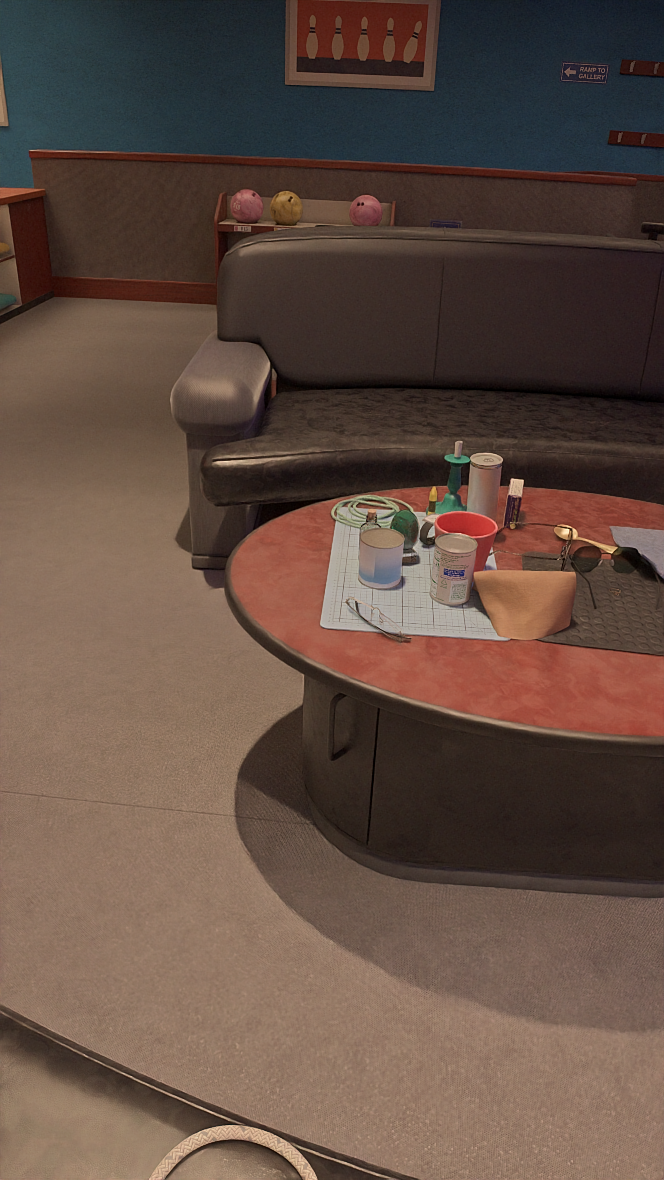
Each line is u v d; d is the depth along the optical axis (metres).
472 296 2.568
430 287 2.551
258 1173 0.698
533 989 1.338
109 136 6.542
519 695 1.157
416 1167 1.097
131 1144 0.712
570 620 1.329
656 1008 1.313
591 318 2.585
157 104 6.392
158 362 4.455
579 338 2.613
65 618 2.242
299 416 2.416
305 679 1.518
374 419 2.411
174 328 5.137
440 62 6.072
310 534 1.564
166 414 3.721
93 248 5.666
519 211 5.298
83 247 5.669
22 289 5.356
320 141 6.427
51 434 3.453
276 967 1.357
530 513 1.686
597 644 1.272
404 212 5.368
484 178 5.218
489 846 1.443
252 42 6.117
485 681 1.183
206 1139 0.713
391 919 1.448
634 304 2.556
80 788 1.693
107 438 3.434
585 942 1.419
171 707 1.933
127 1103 0.745
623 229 5.290
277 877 1.518
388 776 1.392
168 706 1.935
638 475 2.292
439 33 5.976
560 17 5.849
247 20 6.045
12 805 1.643
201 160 5.312
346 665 1.204
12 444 3.339
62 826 1.602
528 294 2.566
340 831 1.528
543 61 6.003
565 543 1.574
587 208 5.248
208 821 1.631
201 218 5.503
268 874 1.524
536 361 2.653
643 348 2.606
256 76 6.233
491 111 6.207
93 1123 0.726
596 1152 1.119
